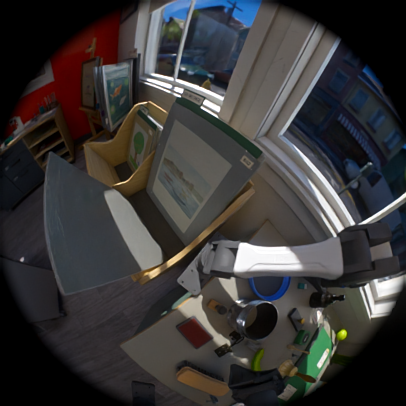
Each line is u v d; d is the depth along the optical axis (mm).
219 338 255
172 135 457
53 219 143
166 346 214
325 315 303
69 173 255
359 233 107
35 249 561
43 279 374
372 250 95
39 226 685
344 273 99
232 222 818
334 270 115
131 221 500
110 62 770
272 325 226
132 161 733
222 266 240
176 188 536
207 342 237
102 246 251
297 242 497
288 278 374
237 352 231
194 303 302
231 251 258
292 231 499
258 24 122
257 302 256
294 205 430
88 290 671
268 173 459
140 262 356
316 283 296
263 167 463
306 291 378
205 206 462
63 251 134
